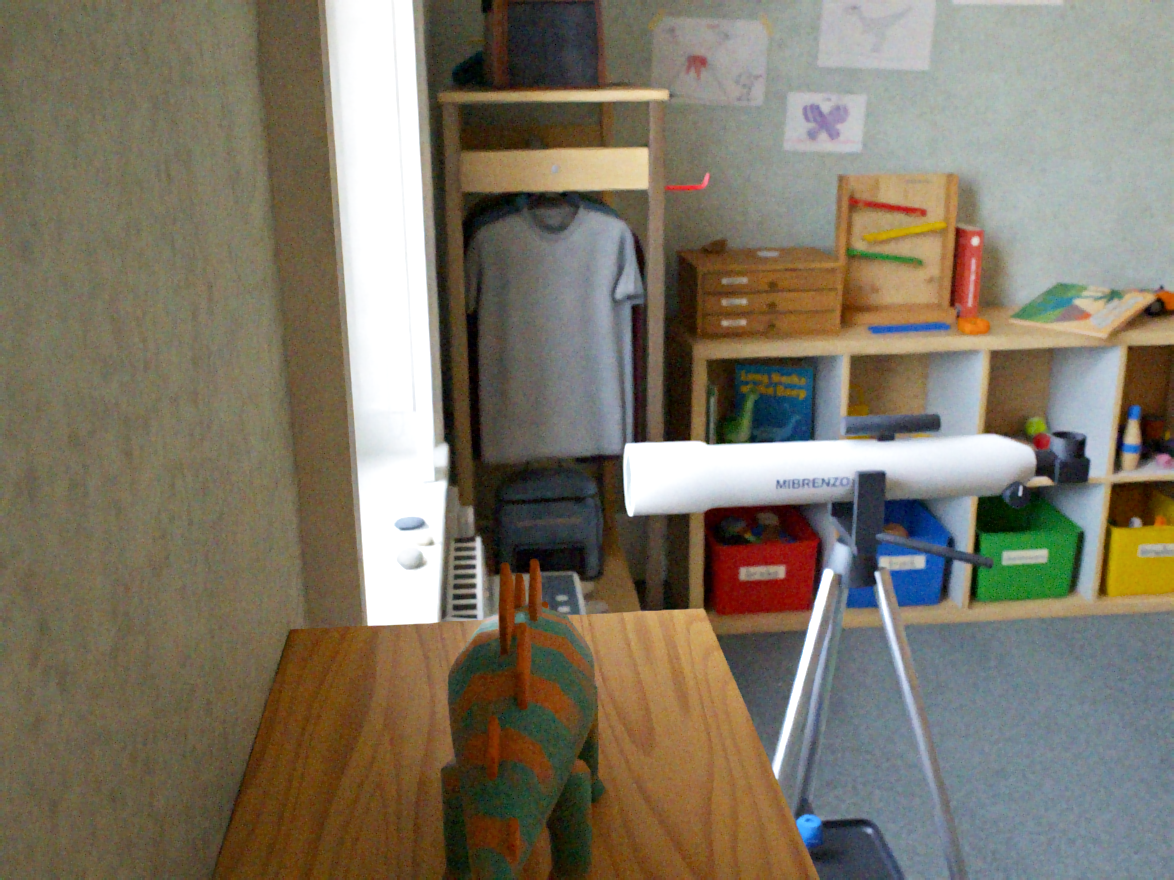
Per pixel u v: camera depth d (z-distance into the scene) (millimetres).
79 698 272
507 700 354
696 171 3248
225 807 414
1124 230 3404
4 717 230
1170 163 3362
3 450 235
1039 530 3491
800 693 1424
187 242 390
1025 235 3382
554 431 2510
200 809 379
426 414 1927
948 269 3231
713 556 3220
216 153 440
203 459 401
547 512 3007
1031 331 3094
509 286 2408
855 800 2493
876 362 3421
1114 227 3399
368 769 446
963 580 3242
